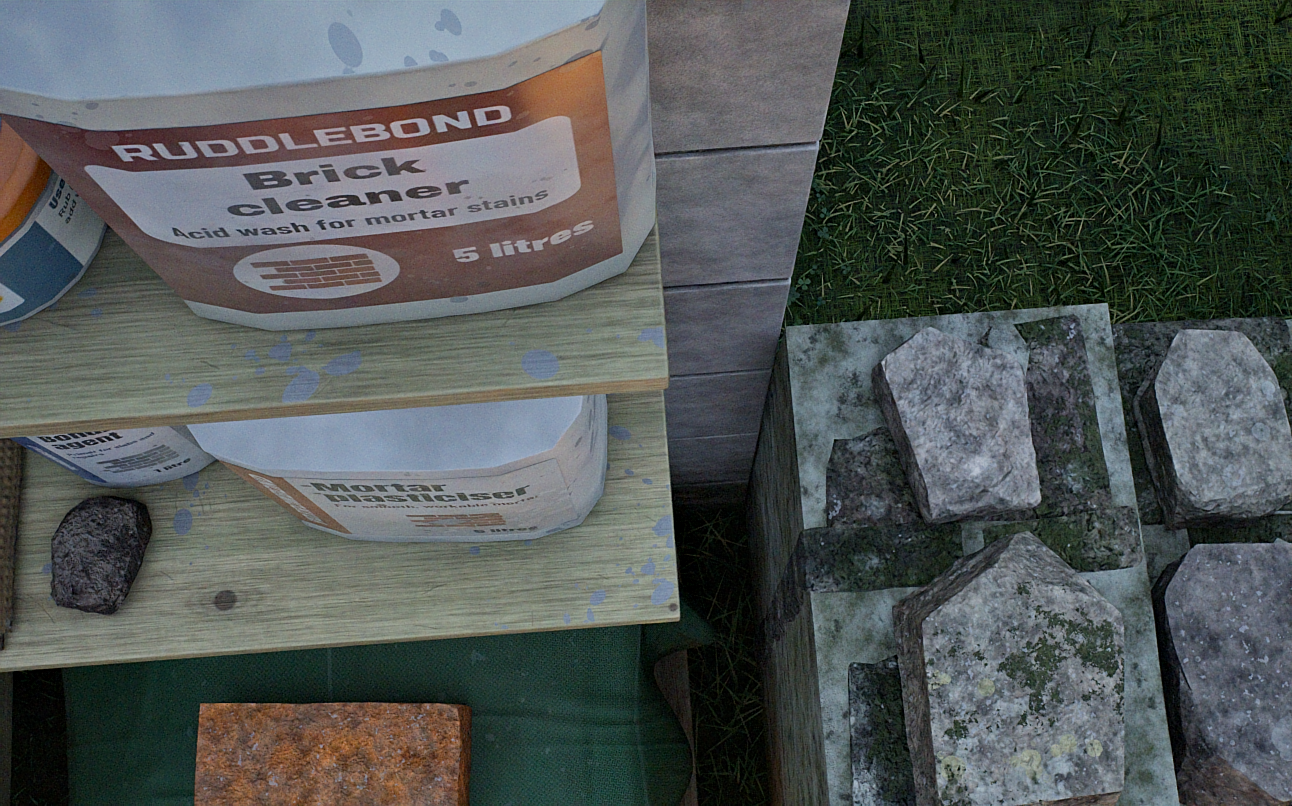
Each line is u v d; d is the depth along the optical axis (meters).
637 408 0.948
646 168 0.543
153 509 0.936
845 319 1.977
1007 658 1.033
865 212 2.009
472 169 0.464
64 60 0.392
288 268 0.526
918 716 1.055
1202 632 1.139
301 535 0.932
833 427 1.155
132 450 0.860
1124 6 2.082
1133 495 1.141
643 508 0.934
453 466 0.725
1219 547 1.159
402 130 0.431
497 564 0.927
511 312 0.597
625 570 0.926
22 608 0.923
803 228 2.005
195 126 0.416
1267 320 1.273
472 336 0.595
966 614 1.036
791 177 0.873
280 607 0.922
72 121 0.412
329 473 0.732
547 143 0.461
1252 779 1.114
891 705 1.105
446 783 1.335
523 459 0.731
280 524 0.934
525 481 0.775
